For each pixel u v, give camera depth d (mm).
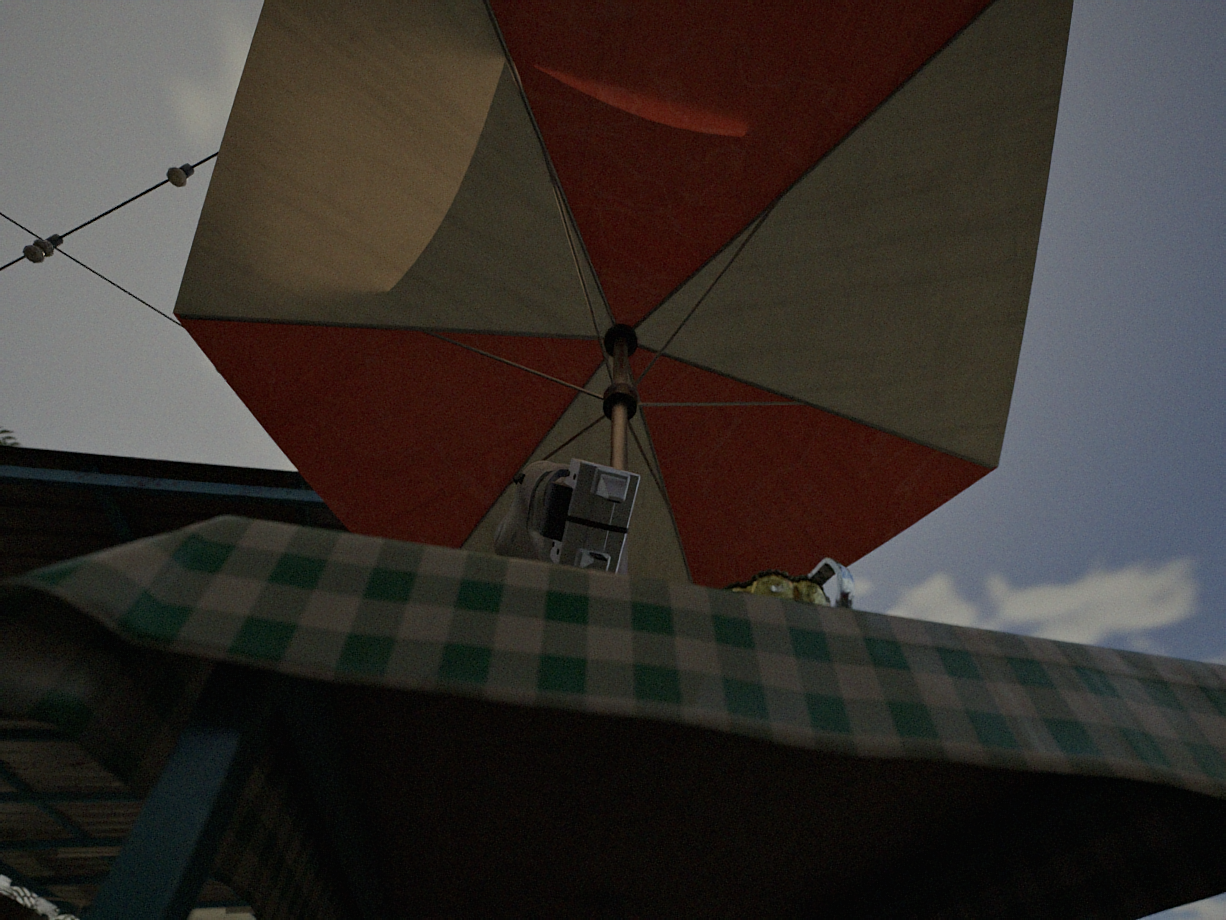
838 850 704
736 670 355
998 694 382
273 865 567
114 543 3322
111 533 3269
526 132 1376
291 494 3048
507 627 347
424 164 1374
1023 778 561
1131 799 536
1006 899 648
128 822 5918
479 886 835
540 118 1356
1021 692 386
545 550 761
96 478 2884
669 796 606
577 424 2026
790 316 1666
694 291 1708
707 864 747
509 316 1752
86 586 280
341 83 1222
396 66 1222
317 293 1578
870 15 1145
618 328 1839
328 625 329
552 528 630
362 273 1554
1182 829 495
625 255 1635
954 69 1203
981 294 1466
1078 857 581
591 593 378
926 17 1147
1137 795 531
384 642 327
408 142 1332
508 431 1992
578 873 784
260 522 370
